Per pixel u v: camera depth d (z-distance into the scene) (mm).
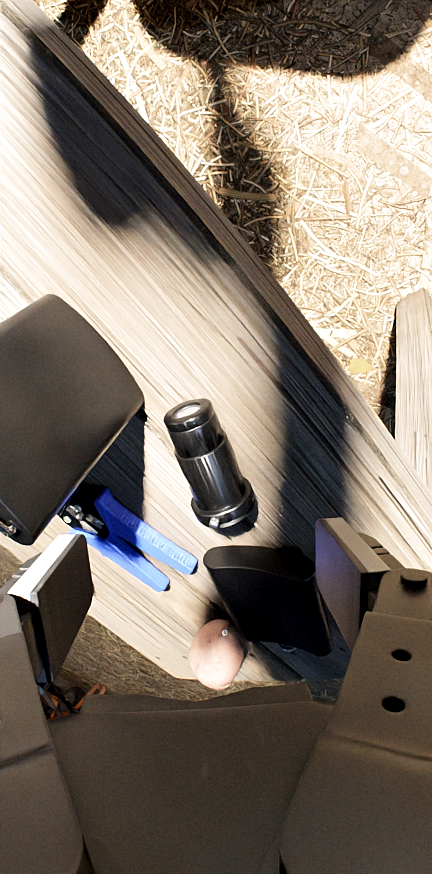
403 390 621
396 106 672
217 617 450
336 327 988
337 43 636
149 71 760
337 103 702
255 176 836
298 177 811
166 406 281
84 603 113
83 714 51
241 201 878
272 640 392
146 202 199
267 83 716
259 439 272
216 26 673
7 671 50
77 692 4377
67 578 102
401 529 279
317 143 759
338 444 253
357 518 286
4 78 177
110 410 251
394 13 576
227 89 744
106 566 463
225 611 435
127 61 757
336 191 804
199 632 426
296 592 314
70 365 235
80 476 226
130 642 601
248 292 212
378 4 574
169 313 235
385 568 85
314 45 650
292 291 970
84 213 213
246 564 330
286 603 336
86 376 241
